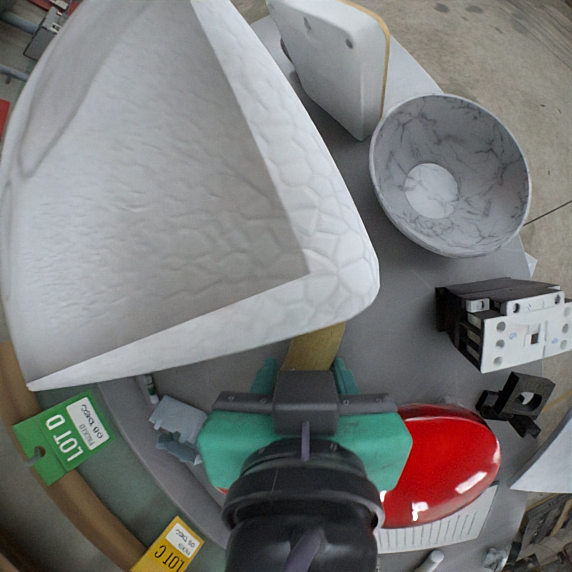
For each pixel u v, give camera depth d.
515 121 0.689
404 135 0.156
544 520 0.630
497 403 0.153
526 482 0.136
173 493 0.272
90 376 0.058
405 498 0.134
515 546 0.134
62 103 0.053
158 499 0.260
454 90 0.771
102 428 0.220
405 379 0.209
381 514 0.057
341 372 0.183
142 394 0.332
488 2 0.479
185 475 0.315
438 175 0.175
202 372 0.280
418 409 0.151
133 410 0.301
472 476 0.121
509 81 0.638
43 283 0.063
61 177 0.052
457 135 0.143
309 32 0.093
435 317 0.195
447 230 0.168
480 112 0.110
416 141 0.161
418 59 0.789
